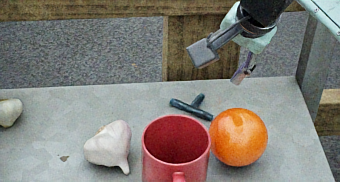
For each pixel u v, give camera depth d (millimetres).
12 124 848
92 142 773
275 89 928
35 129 850
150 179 722
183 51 1024
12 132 844
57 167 802
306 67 900
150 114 879
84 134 846
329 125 1133
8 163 804
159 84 927
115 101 896
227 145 767
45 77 2044
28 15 895
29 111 875
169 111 885
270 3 606
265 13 613
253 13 621
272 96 916
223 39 626
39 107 882
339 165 1808
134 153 824
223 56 1041
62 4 888
